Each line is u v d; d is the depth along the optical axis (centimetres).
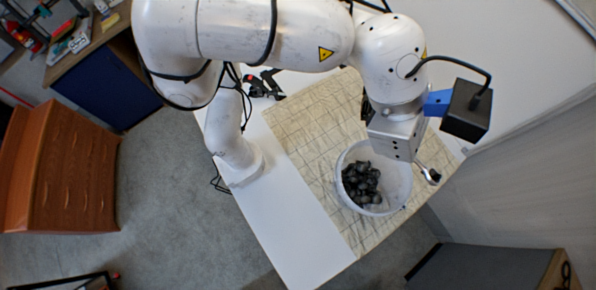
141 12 11.0
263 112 70.5
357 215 57.1
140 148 155.7
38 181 70.2
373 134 24.8
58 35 78.9
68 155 95.9
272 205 58.6
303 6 13.0
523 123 39.3
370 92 21.8
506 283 52.9
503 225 67.5
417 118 22.0
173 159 151.9
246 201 59.0
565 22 20.1
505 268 59.5
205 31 12.9
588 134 27.1
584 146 28.9
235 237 130.3
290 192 60.0
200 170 148.5
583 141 28.9
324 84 74.9
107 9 95.0
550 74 28.0
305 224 56.5
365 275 119.5
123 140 158.9
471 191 79.7
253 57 15.6
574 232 35.7
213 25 12.7
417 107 20.4
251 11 12.6
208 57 15.7
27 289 46.0
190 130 161.6
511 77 37.8
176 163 150.6
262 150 65.2
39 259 110.0
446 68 55.8
